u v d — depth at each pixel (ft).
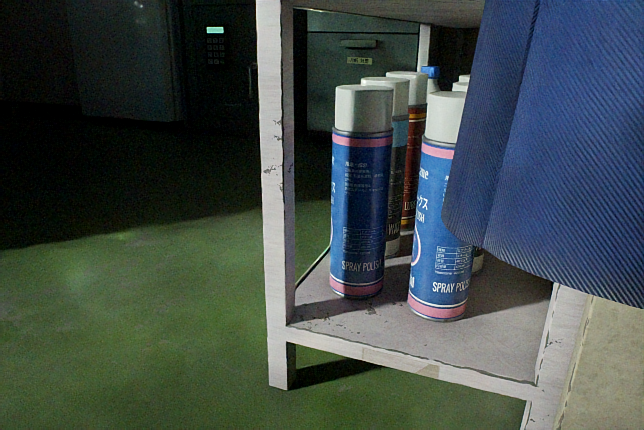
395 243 2.147
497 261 2.138
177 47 5.983
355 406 1.697
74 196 3.803
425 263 1.634
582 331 1.227
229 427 1.597
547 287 1.919
